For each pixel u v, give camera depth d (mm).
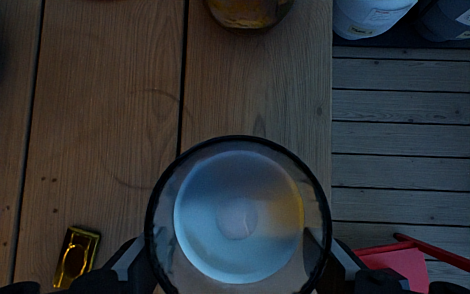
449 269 1023
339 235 1045
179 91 232
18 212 226
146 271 93
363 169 1068
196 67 232
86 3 240
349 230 1046
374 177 1063
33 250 220
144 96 231
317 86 227
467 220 1038
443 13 910
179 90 232
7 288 65
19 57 237
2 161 228
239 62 231
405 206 1049
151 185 223
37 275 218
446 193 1050
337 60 1114
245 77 230
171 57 233
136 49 235
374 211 1051
